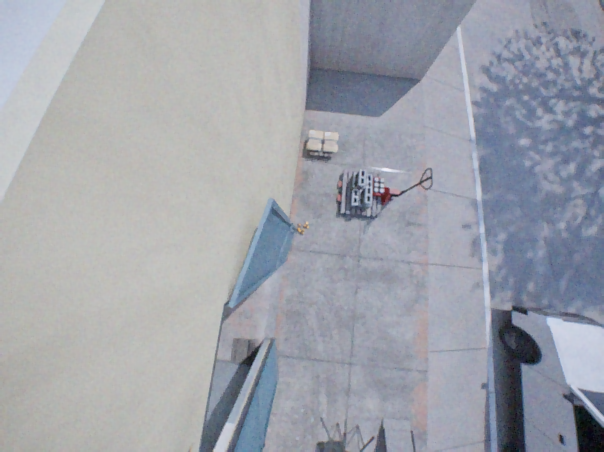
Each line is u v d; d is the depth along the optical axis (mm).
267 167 1492
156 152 436
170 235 515
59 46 269
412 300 3152
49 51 266
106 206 338
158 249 476
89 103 291
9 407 235
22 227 234
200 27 522
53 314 274
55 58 263
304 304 3144
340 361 2954
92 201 314
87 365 328
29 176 235
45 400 272
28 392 252
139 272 425
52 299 272
